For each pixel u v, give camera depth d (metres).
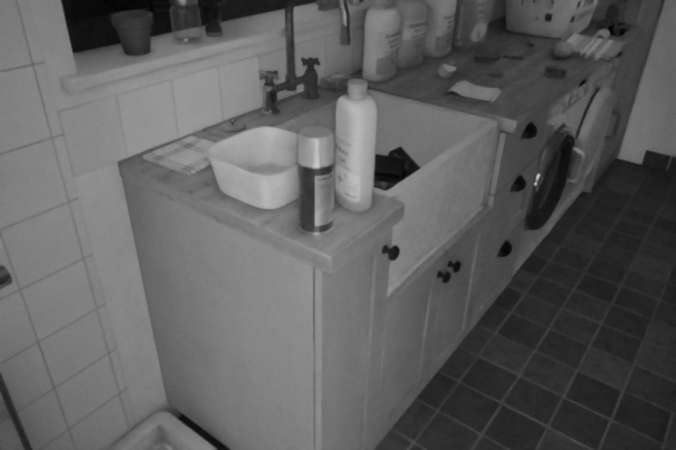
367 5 1.854
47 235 1.201
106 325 1.413
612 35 2.516
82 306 1.335
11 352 1.223
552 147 2.124
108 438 1.550
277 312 1.146
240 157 1.225
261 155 1.267
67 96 1.144
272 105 1.548
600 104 2.534
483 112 1.613
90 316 1.364
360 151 1.032
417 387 1.707
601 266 2.542
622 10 2.552
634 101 3.367
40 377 1.304
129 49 1.258
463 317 1.888
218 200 1.136
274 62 1.595
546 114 1.875
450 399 1.865
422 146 1.743
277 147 1.259
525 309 2.272
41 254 1.205
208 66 1.415
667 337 2.143
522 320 2.215
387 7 1.761
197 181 1.206
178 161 1.273
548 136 2.140
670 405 1.858
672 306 2.304
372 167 1.064
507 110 1.630
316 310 1.066
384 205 1.130
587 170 2.824
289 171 1.062
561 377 1.958
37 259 1.201
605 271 2.509
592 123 2.521
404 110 1.731
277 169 1.259
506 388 1.910
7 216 1.117
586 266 2.540
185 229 1.231
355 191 1.076
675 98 3.245
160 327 1.517
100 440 1.527
